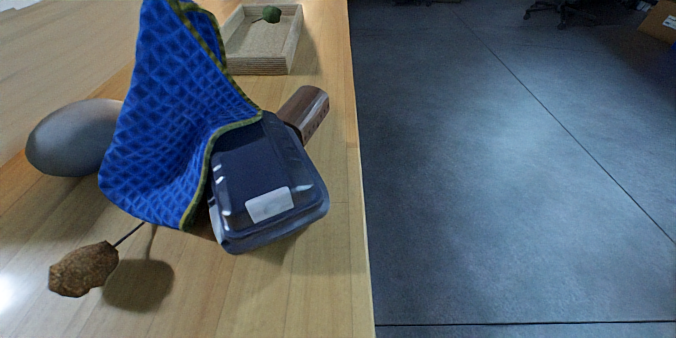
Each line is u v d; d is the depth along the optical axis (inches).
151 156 8.06
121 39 15.46
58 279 5.82
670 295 33.42
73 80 12.65
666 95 65.34
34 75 11.05
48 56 11.59
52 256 7.42
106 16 14.49
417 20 105.01
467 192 45.15
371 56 82.67
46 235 7.88
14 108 10.35
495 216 41.78
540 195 44.53
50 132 8.43
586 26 98.20
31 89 10.93
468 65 77.68
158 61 6.53
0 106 9.93
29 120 10.85
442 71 75.31
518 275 35.37
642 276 35.09
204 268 7.13
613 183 46.15
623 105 62.56
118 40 15.25
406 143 54.07
